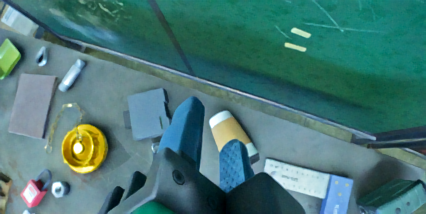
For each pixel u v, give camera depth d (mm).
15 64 529
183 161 69
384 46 360
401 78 427
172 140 98
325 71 538
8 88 525
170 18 565
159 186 55
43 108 490
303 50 483
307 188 398
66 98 496
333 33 388
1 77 512
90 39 1049
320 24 379
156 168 61
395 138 792
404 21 287
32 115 491
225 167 135
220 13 464
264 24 445
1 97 524
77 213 449
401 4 263
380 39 348
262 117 436
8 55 536
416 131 655
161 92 441
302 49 481
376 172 393
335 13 338
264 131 431
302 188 399
